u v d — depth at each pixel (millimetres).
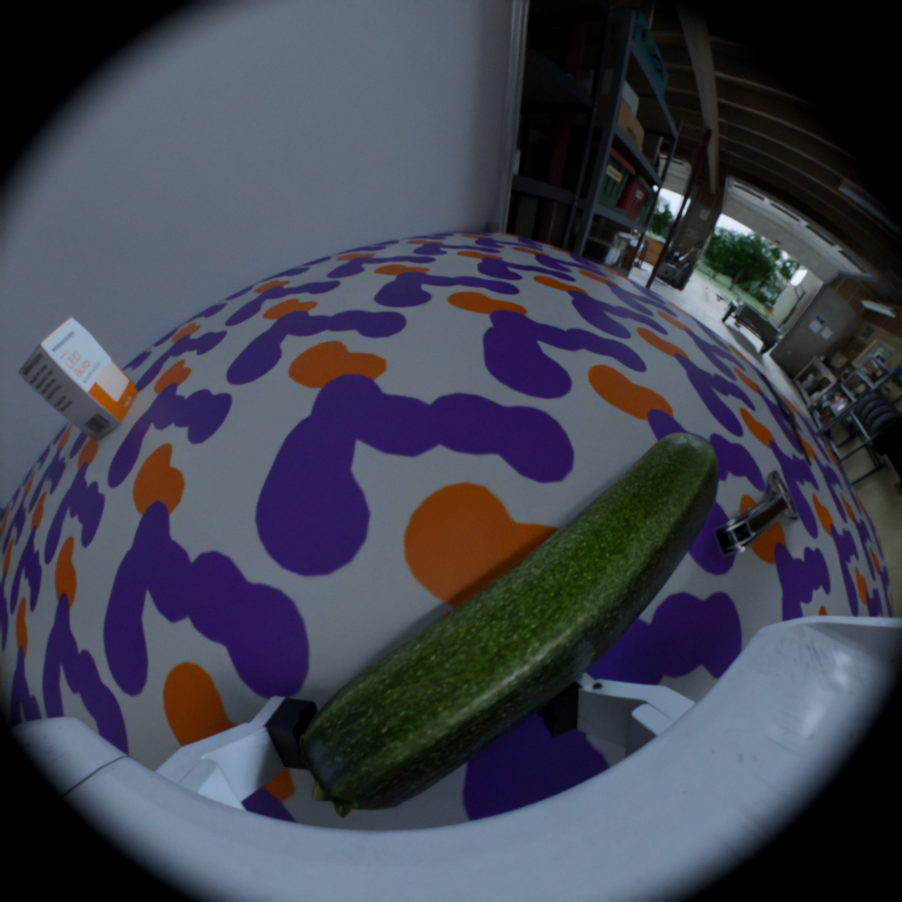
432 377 143
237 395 138
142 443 115
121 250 105
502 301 211
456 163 323
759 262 13682
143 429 123
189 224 160
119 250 103
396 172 291
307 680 58
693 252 3152
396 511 97
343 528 93
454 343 164
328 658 64
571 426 123
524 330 179
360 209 319
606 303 240
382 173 281
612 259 1254
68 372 62
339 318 191
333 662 63
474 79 159
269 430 120
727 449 116
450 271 263
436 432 120
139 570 67
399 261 296
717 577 70
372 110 171
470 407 129
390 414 126
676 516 52
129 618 51
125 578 62
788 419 150
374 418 125
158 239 140
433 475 107
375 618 74
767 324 1967
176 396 143
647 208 36632
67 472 91
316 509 97
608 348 174
